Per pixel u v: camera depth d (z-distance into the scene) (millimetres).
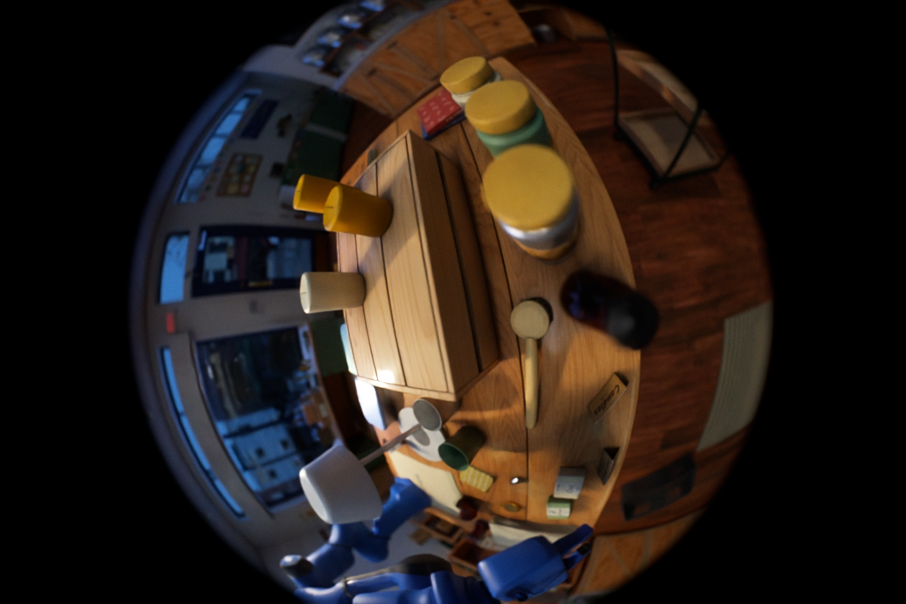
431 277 220
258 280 1648
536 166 101
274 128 1392
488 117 111
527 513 312
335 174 2197
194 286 846
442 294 230
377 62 631
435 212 245
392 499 504
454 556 896
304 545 706
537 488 301
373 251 286
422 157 240
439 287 227
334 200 199
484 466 381
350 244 332
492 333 330
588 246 235
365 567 708
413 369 257
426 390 246
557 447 280
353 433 2203
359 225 223
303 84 1295
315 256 2368
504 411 342
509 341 327
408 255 240
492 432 361
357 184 313
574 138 204
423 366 244
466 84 121
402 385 277
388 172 254
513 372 327
